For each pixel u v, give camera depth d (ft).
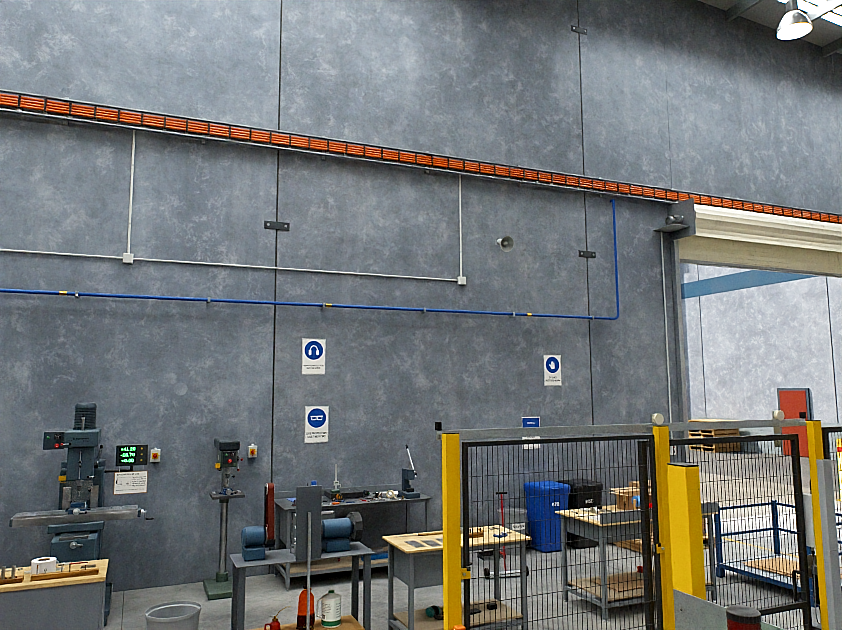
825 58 42.969
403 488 26.456
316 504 17.132
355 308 28.294
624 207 34.843
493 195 31.696
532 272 32.088
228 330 26.097
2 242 23.360
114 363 24.348
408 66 30.644
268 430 26.277
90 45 25.252
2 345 23.010
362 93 29.559
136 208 25.251
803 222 37.796
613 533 20.912
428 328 29.551
